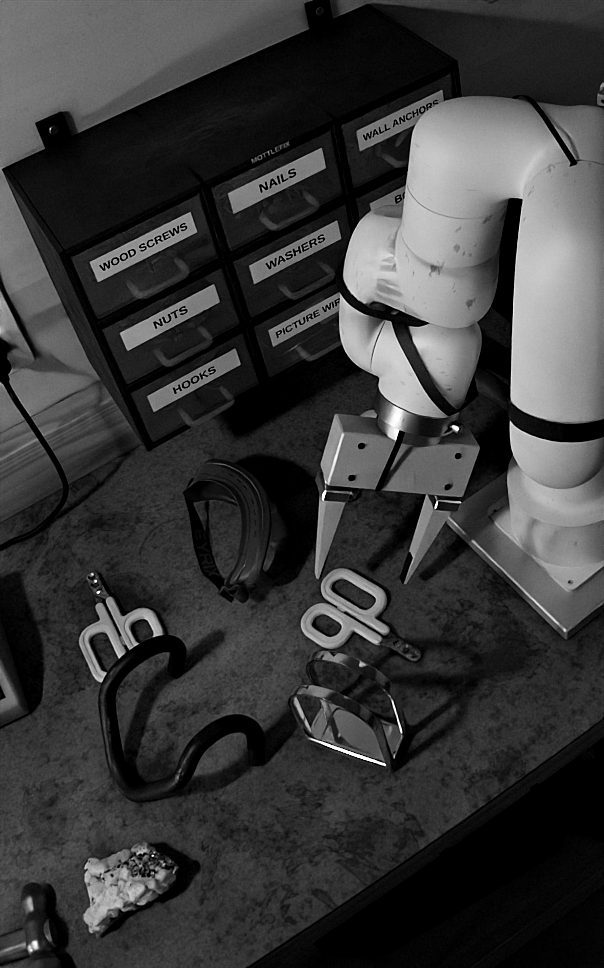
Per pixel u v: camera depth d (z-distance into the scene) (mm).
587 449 815
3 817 960
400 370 940
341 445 962
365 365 959
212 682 1042
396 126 1056
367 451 972
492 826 1567
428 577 1099
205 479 1146
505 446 1207
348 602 1081
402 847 906
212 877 904
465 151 766
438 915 1434
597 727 974
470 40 1275
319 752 978
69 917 887
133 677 1055
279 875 899
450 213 798
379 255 869
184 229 980
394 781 950
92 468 1248
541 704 986
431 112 788
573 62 1393
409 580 1100
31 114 1015
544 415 791
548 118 767
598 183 722
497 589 1080
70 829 947
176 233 977
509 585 1081
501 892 1499
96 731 1016
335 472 973
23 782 984
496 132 764
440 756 962
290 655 1054
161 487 1225
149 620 1092
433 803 931
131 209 949
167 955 857
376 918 1489
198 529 1159
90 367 1220
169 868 882
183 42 1066
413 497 1173
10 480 1187
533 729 969
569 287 704
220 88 1073
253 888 893
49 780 984
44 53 989
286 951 871
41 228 947
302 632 1071
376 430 977
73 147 1033
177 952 859
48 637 1098
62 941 872
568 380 759
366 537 1144
